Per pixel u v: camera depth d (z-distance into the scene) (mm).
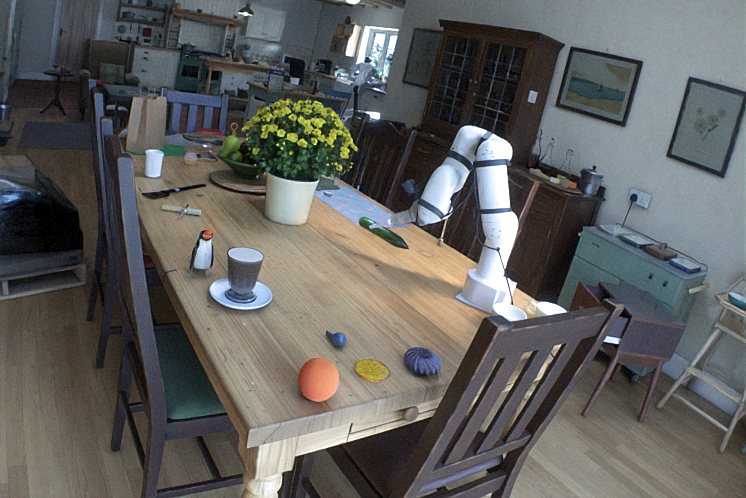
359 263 1559
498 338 811
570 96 3533
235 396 853
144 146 2161
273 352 1010
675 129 2884
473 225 1880
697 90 2750
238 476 1364
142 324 1011
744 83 2505
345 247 1659
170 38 9899
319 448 979
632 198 3128
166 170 2024
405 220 1514
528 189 1689
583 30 3403
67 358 1871
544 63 3524
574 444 2131
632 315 2179
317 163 1653
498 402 2348
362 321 1220
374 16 10035
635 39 3075
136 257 949
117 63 6483
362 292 1372
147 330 1023
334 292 1333
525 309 1509
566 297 3083
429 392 1025
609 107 3278
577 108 3482
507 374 935
